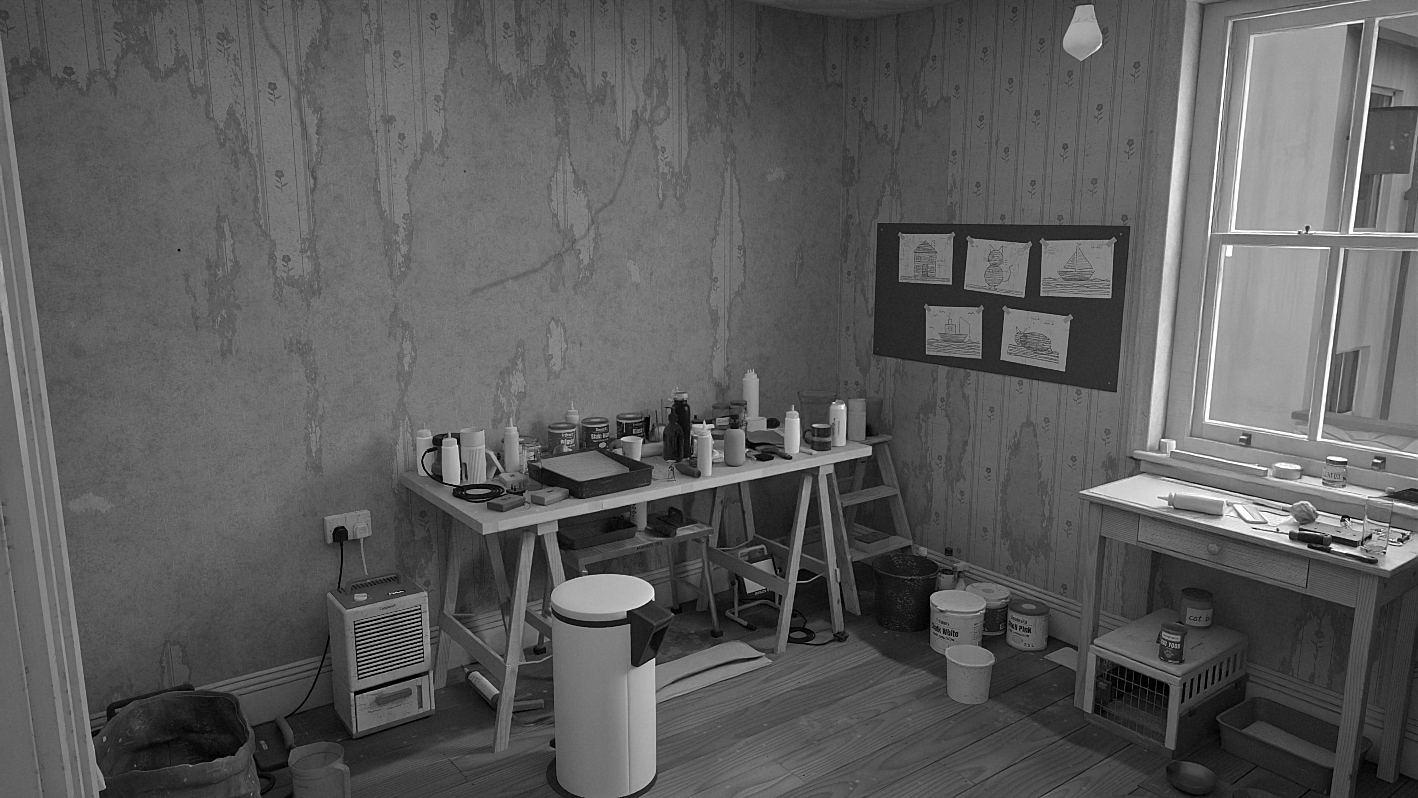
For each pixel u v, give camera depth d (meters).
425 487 3.240
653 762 2.933
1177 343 3.529
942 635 3.795
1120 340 3.590
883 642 3.912
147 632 3.038
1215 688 3.197
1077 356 3.738
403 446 3.443
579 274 3.760
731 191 4.137
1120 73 3.481
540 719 3.311
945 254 4.191
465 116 3.396
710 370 4.215
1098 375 3.676
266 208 3.058
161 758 2.564
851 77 4.447
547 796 2.874
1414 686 2.954
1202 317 3.470
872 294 4.571
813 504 4.719
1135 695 3.445
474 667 3.690
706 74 3.971
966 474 4.243
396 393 3.399
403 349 3.390
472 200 3.457
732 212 4.157
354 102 3.168
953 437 4.278
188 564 3.080
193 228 2.945
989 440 4.123
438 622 3.508
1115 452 3.662
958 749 3.132
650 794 2.885
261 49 2.982
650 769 2.913
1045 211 3.786
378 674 3.178
